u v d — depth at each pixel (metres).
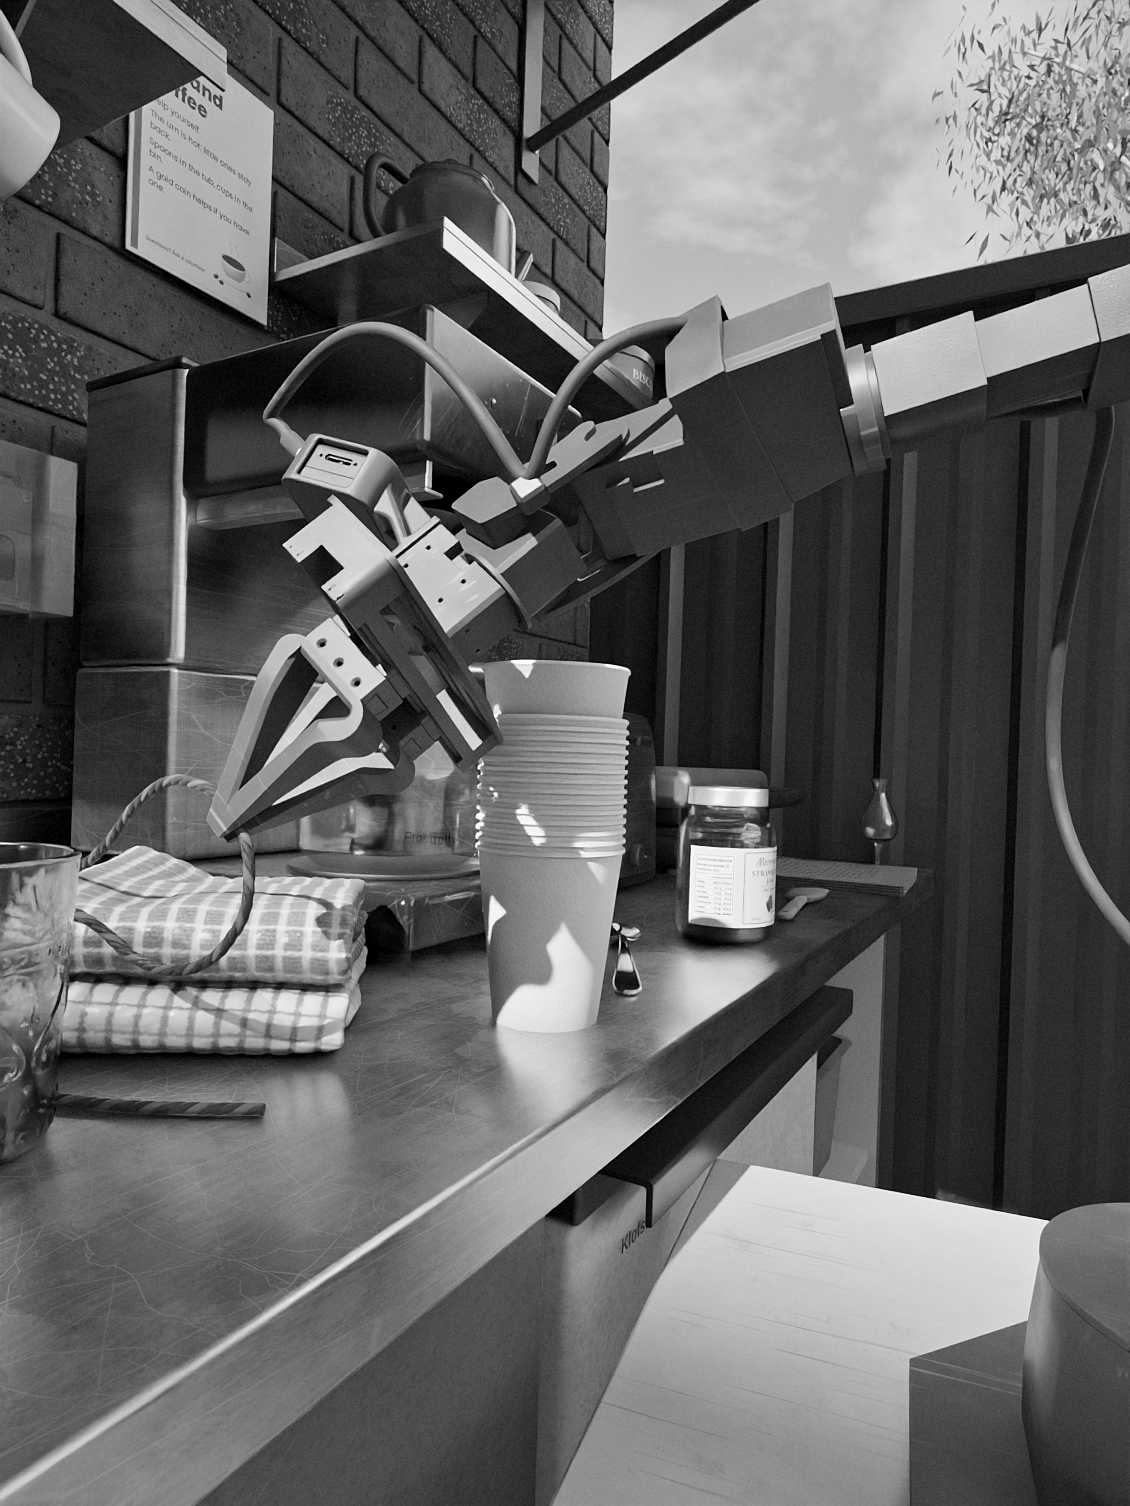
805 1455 0.325
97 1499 0.183
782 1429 0.337
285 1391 0.227
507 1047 0.429
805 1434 0.335
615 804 0.459
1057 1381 0.288
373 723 0.335
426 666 0.665
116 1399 0.191
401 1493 0.333
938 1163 1.358
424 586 0.362
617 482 0.359
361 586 0.293
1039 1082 1.295
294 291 1.008
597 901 0.456
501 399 0.640
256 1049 0.395
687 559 1.573
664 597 1.567
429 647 0.364
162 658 0.689
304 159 1.037
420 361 0.569
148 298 0.871
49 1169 0.292
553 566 0.367
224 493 0.681
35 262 0.775
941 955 1.360
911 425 0.328
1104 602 1.261
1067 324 0.297
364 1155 0.309
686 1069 0.460
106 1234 0.254
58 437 0.798
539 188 1.474
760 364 0.313
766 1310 0.410
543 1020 0.453
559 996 0.453
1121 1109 1.245
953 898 1.352
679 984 0.561
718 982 0.570
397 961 0.594
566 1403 0.463
